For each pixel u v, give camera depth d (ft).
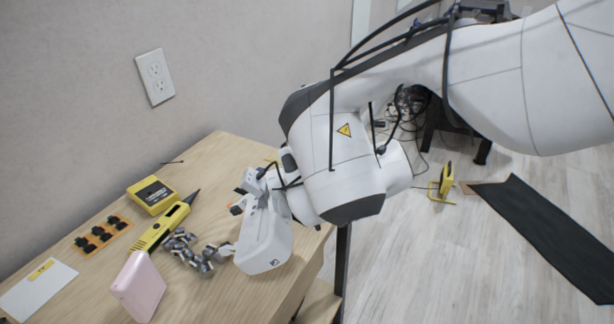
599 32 0.614
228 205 2.262
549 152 0.781
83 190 2.140
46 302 1.697
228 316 1.650
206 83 2.844
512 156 6.754
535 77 0.697
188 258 1.870
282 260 1.539
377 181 1.231
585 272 4.573
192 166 2.605
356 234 5.171
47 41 1.716
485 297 4.318
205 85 2.841
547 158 6.698
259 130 3.804
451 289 4.415
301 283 1.965
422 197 5.817
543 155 0.807
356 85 1.110
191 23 2.513
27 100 1.714
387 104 8.472
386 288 4.435
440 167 6.477
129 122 2.296
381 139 7.249
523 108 0.728
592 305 4.206
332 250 4.932
